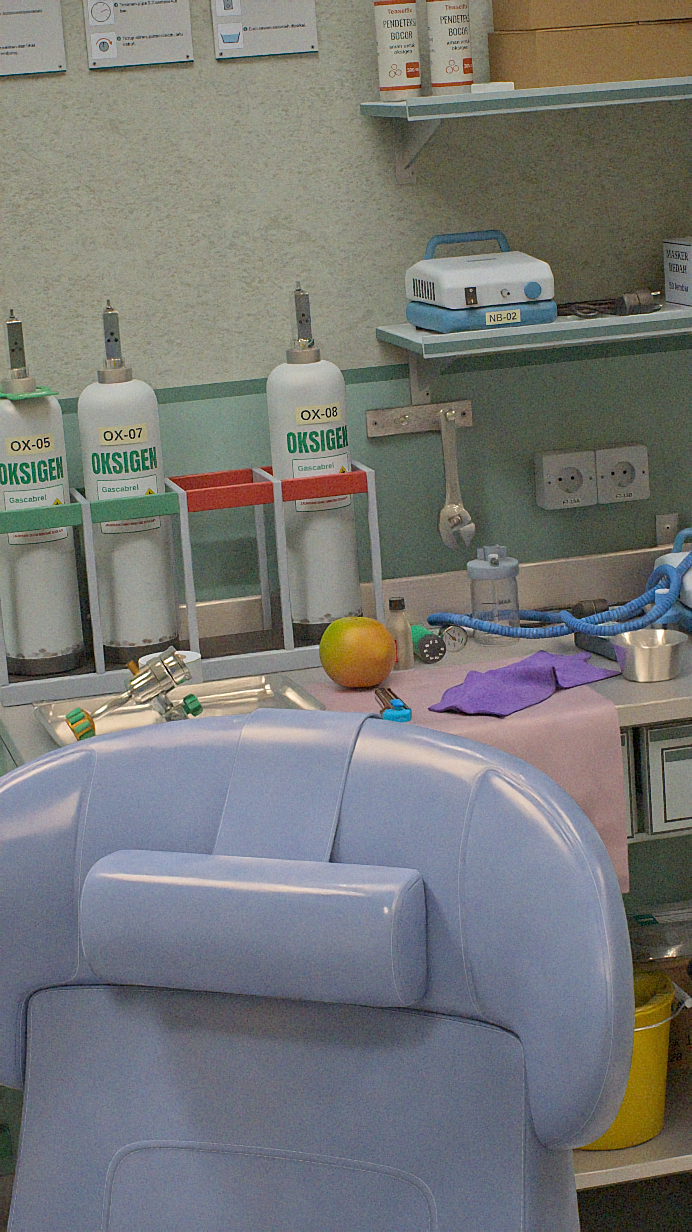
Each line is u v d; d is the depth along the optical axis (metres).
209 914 2.092
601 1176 3.722
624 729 3.579
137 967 2.128
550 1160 2.073
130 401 3.777
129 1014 2.215
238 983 2.096
